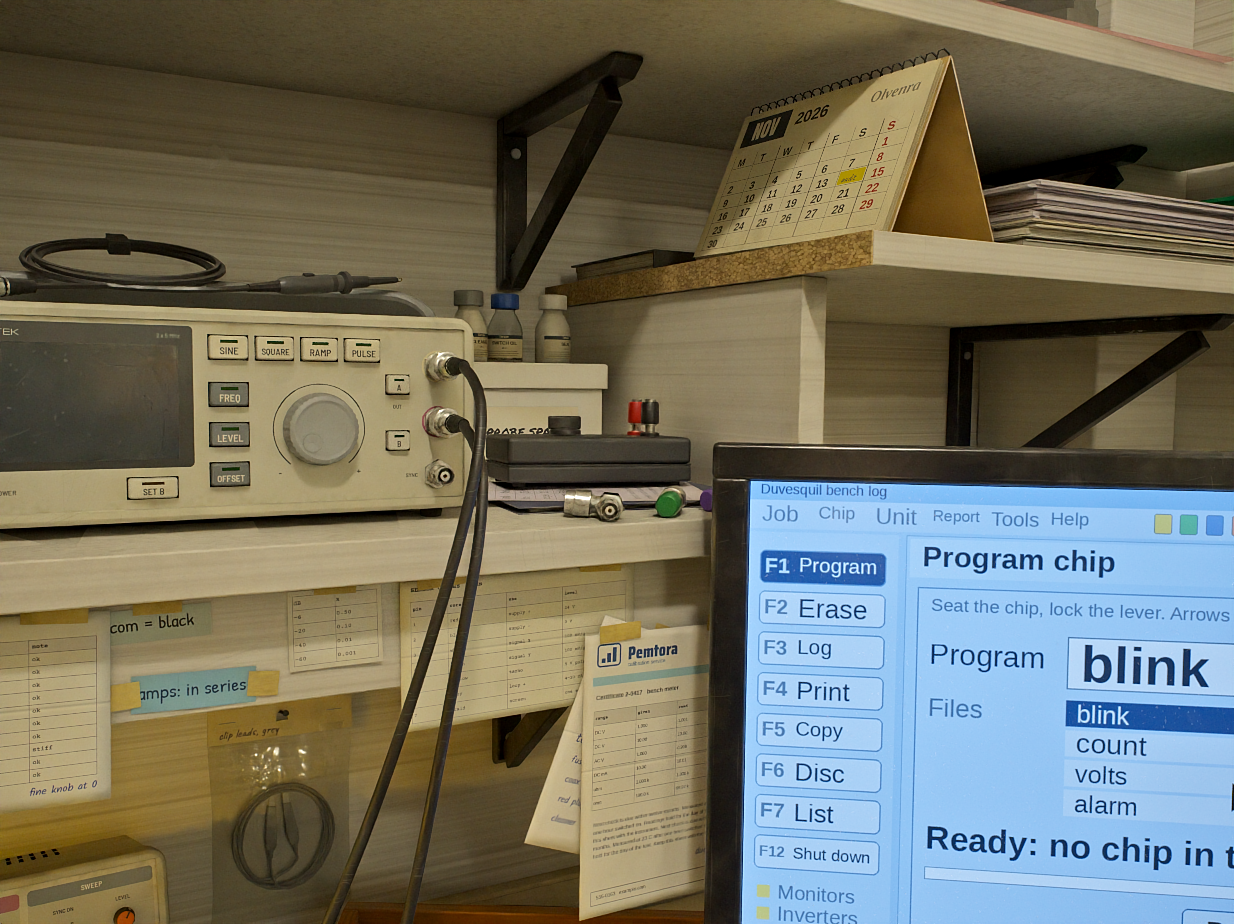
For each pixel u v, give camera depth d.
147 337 0.452
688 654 0.559
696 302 0.690
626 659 0.541
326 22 0.634
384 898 0.867
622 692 0.541
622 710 0.542
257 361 0.474
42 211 0.716
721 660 0.510
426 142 0.839
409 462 0.510
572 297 0.848
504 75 0.740
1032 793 0.496
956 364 1.113
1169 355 0.905
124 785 0.766
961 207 0.645
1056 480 0.488
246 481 0.472
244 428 0.470
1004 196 0.651
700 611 0.569
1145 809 0.490
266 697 0.463
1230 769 0.485
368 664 0.483
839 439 1.061
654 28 0.638
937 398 1.121
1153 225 0.688
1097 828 0.493
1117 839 0.492
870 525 0.502
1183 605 0.486
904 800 0.503
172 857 0.786
